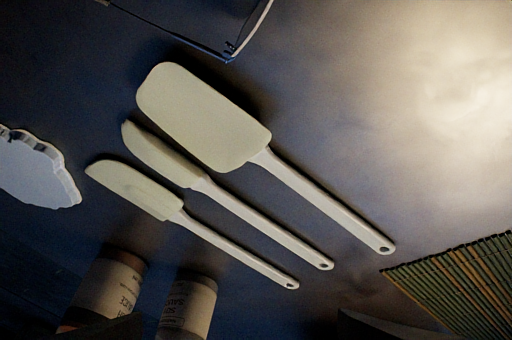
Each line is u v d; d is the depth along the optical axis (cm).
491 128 21.6
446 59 19.1
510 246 29.2
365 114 23.0
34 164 32.3
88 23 21.6
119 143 29.4
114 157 30.9
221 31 20.6
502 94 19.8
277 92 23.1
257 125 23.0
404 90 21.1
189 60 22.5
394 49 19.4
